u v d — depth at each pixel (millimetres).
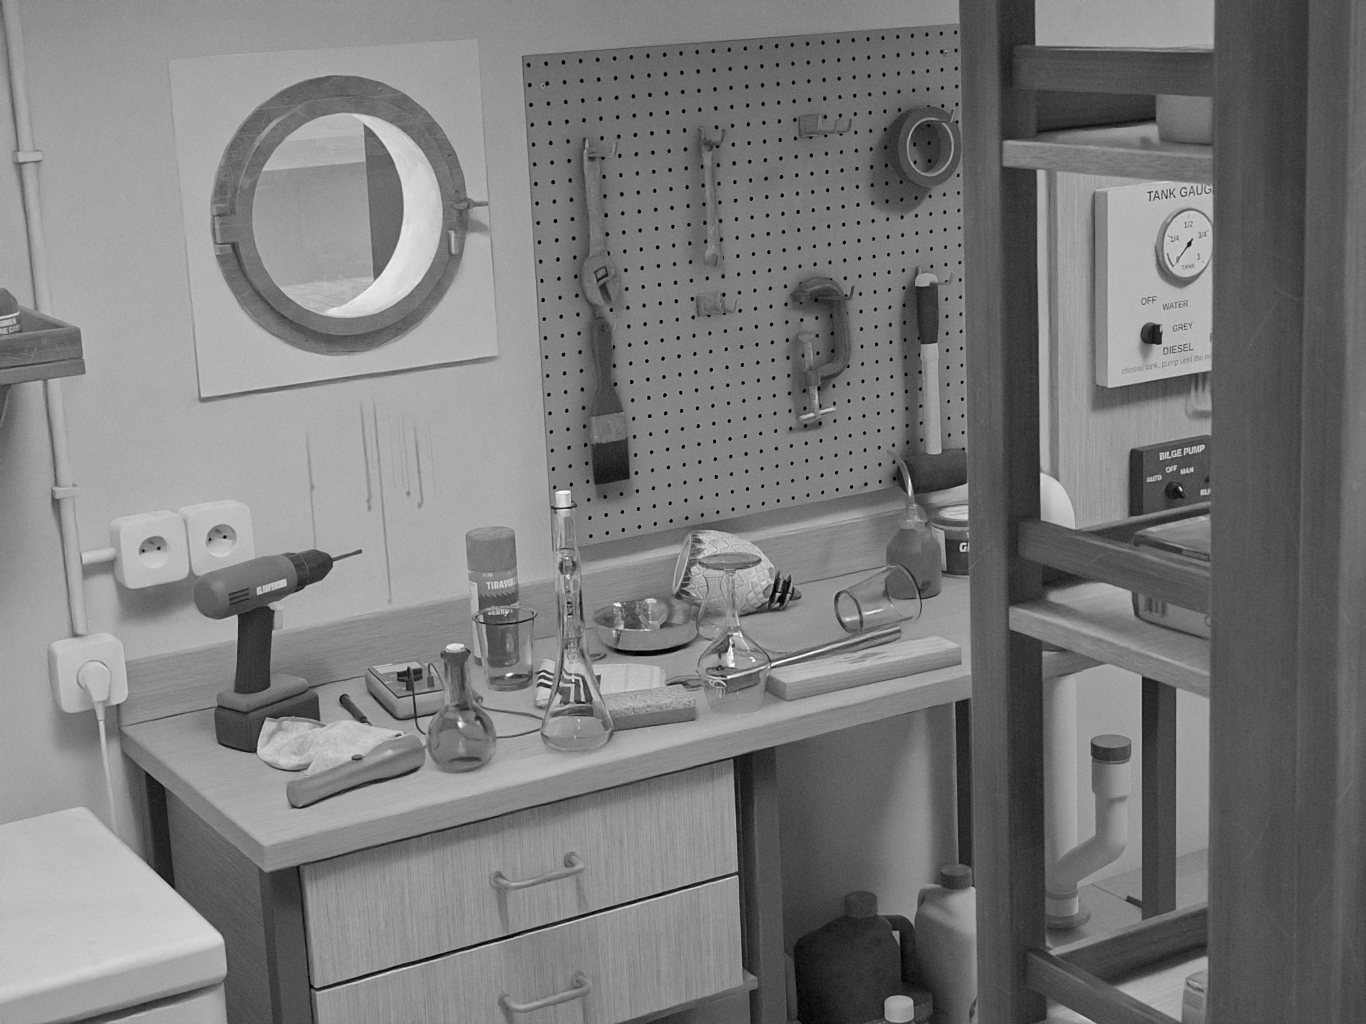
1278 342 1100
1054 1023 1557
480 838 2666
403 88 2970
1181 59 1281
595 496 3204
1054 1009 1577
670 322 3215
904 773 3600
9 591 2837
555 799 2696
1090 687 3765
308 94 2901
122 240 2830
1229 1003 1206
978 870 1554
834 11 3287
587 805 2732
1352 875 1108
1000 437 1458
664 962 2829
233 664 2985
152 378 2880
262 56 2869
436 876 2646
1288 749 1138
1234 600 1154
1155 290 3616
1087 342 3608
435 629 3124
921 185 3340
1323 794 1101
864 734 3547
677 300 3215
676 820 2800
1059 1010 1575
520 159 3081
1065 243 3551
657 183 3166
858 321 3376
